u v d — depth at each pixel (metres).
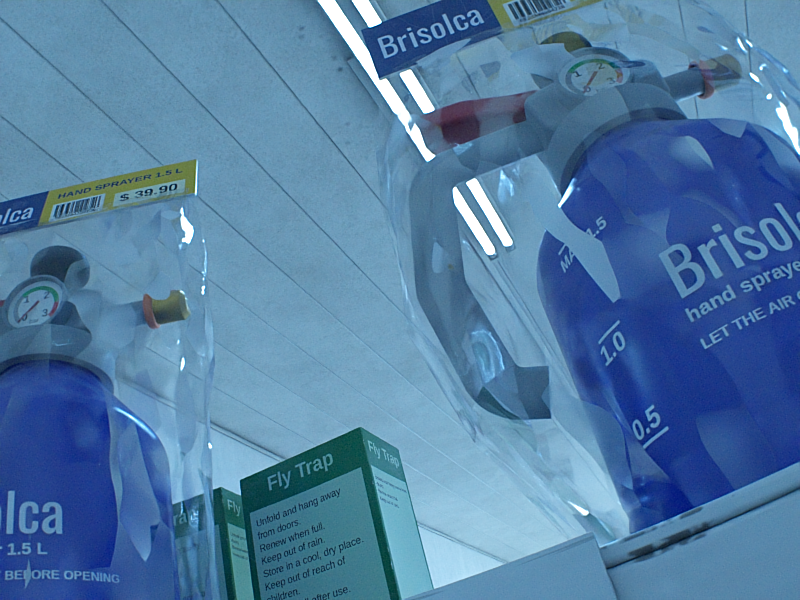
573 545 0.107
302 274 2.228
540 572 0.107
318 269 2.226
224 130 1.701
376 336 2.618
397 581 0.341
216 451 2.822
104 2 1.341
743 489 0.102
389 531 0.362
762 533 0.097
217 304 2.251
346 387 2.879
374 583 0.345
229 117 1.671
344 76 1.653
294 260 2.164
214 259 2.075
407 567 0.361
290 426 3.051
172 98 1.583
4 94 1.444
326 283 2.294
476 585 0.111
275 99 1.661
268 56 1.557
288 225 2.032
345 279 2.299
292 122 1.731
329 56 1.596
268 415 2.927
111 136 1.624
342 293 2.357
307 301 2.349
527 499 4.733
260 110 1.677
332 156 1.856
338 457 0.390
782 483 0.099
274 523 0.390
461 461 3.845
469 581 0.112
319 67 1.615
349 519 0.369
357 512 0.368
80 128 1.580
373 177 1.954
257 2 1.437
